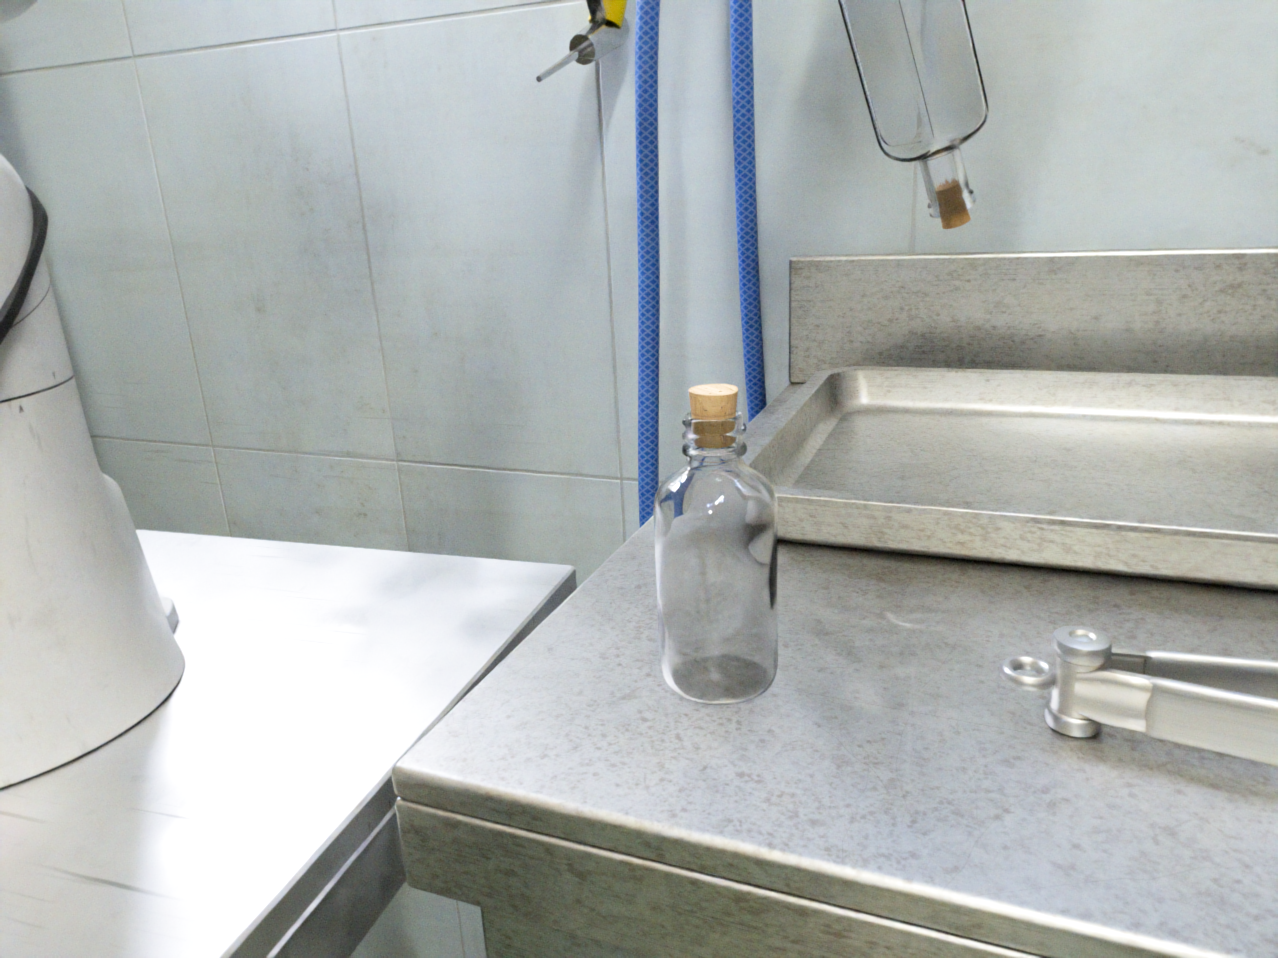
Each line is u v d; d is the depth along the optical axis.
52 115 0.968
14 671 0.349
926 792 0.251
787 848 0.233
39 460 0.353
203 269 0.956
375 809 0.336
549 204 0.789
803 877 0.229
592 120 0.752
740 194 0.683
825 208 0.704
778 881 0.232
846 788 0.254
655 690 0.307
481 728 0.291
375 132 0.830
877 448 0.544
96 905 0.286
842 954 0.232
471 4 0.760
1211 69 0.590
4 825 0.326
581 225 0.783
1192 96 0.598
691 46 0.705
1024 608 0.350
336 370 0.931
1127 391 0.577
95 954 0.268
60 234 1.017
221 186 0.914
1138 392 0.574
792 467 0.508
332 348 0.924
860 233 0.700
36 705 0.354
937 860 0.226
